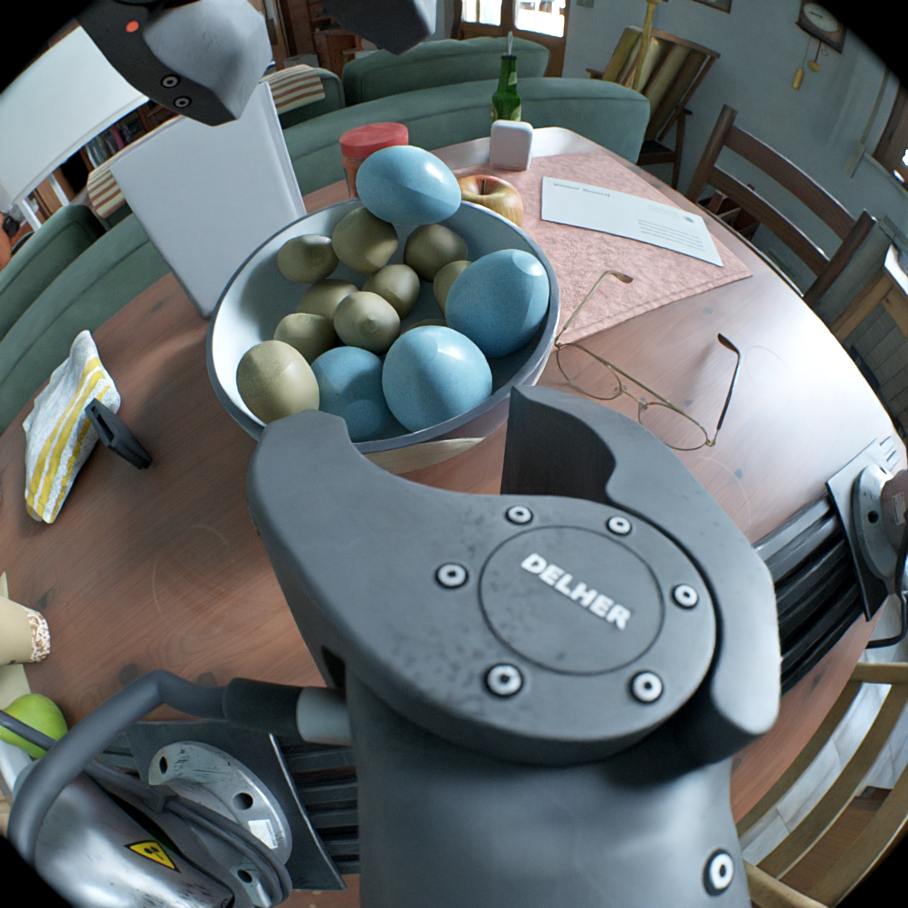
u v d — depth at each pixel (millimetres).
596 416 98
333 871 134
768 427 278
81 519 253
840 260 400
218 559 245
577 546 57
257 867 106
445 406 190
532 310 205
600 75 1279
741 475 262
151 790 97
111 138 1876
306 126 432
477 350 200
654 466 76
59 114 646
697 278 339
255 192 252
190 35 51
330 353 223
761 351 310
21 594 219
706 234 371
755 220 1164
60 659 201
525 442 122
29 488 231
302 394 184
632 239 358
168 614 228
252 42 80
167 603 231
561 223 363
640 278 334
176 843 79
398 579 51
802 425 279
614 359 301
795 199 996
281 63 2929
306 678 216
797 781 235
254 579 240
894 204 518
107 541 247
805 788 599
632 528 60
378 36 71
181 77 60
